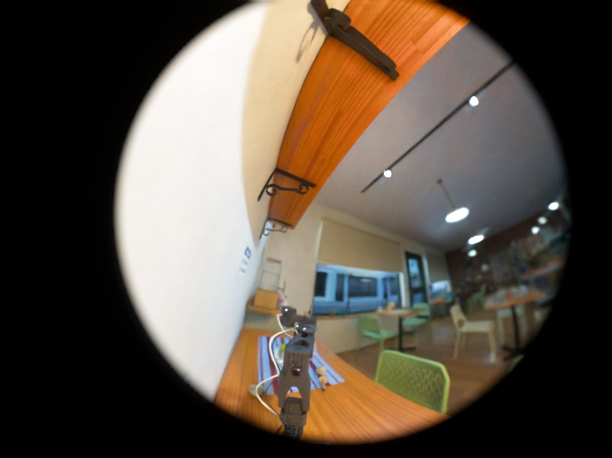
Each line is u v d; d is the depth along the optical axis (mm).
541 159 877
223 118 82
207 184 102
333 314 1811
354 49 160
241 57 50
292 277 1778
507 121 800
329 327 1654
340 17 69
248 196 274
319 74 212
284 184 543
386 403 153
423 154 1620
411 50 144
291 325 321
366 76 213
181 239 75
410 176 2003
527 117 585
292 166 459
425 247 4797
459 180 1898
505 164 1333
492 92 636
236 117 101
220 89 56
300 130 341
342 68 200
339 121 318
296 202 653
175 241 66
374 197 2534
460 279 4740
